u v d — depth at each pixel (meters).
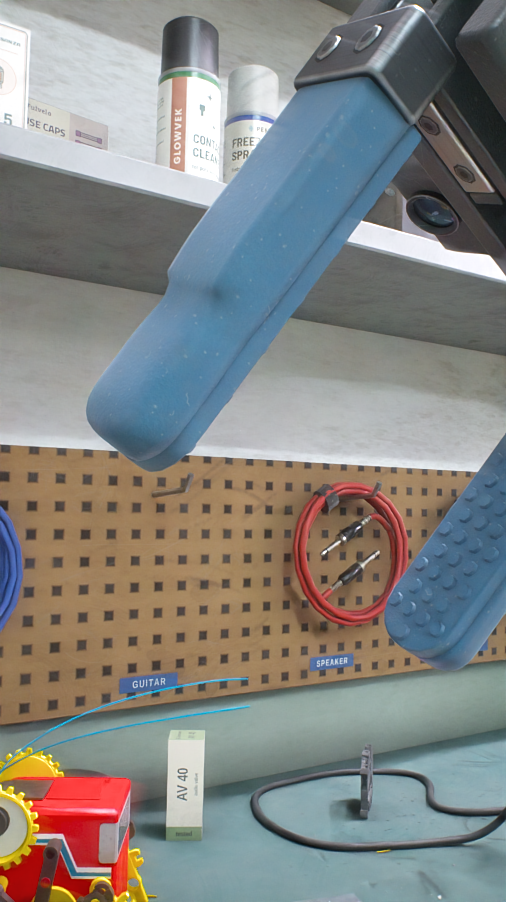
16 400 0.722
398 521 0.895
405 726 0.967
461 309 0.830
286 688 0.873
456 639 0.145
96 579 0.738
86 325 0.761
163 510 0.777
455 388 1.031
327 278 0.727
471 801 0.780
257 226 0.103
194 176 0.556
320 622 0.877
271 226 0.103
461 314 0.852
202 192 0.559
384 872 0.625
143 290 0.783
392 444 0.969
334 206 0.106
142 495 0.765
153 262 0.690
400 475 0.948
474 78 0.120
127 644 0.752
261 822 0.718
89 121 0.657
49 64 0.749
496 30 0.101
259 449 0.864
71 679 0.722
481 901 0.582
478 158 0.128
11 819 0.489
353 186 0.106
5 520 0.662
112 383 0.110
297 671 0.858
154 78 0.808
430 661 0.148
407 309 0.835
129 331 0.785
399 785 0.821
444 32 0.115
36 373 0.733
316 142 0.104
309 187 0.104
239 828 0.704
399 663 0.938
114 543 0.748
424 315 0.860
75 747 0.742
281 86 0.895
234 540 0.820
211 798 0.774
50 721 0.730
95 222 0.594
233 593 0.817
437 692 0.997
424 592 0.152
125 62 0.791
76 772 0.692
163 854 0.649
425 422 1.000
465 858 0.653
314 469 0.879
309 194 0.104
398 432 0.975
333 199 0.106
